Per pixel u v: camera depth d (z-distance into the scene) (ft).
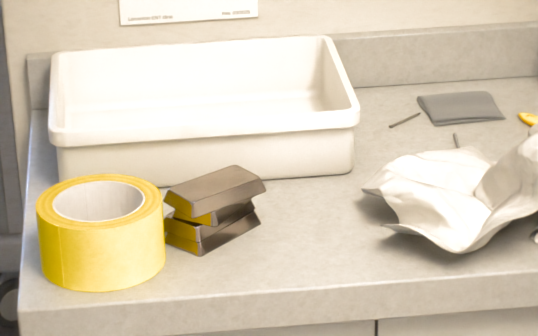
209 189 4.537
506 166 4.577
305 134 4.916
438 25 5.654
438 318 4.538
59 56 5.401
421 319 4.533
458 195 4.630
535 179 4.395
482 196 4.722
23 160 5.702
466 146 5.025
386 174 4.656
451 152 4.956
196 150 4.899
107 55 5.447
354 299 4.385
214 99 5.552
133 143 4.865
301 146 4.932
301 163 4.957
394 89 5.643
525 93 5.576
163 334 4.366
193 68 5.502
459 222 4.540
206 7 5.518
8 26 5.480
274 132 4.880
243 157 4.926
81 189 4.544
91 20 5.504
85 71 5.463
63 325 4.319
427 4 5.615
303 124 4.879
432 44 5.619
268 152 4.928
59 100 5.139
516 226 4.652
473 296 4.423
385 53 5.614
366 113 5.452
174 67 5.493
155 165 4.905
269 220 4.731
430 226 4.599
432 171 4.832
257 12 5.547
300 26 5.598
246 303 4.352
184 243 4.563
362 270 4.434
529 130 4.928
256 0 5.528
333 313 4.397
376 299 4.392
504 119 5.372
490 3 5.640
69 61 5.441
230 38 5.589
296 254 4.531
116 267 4.336
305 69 5.550
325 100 5.508
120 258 4.329
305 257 4.513
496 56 5.666
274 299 4.357
